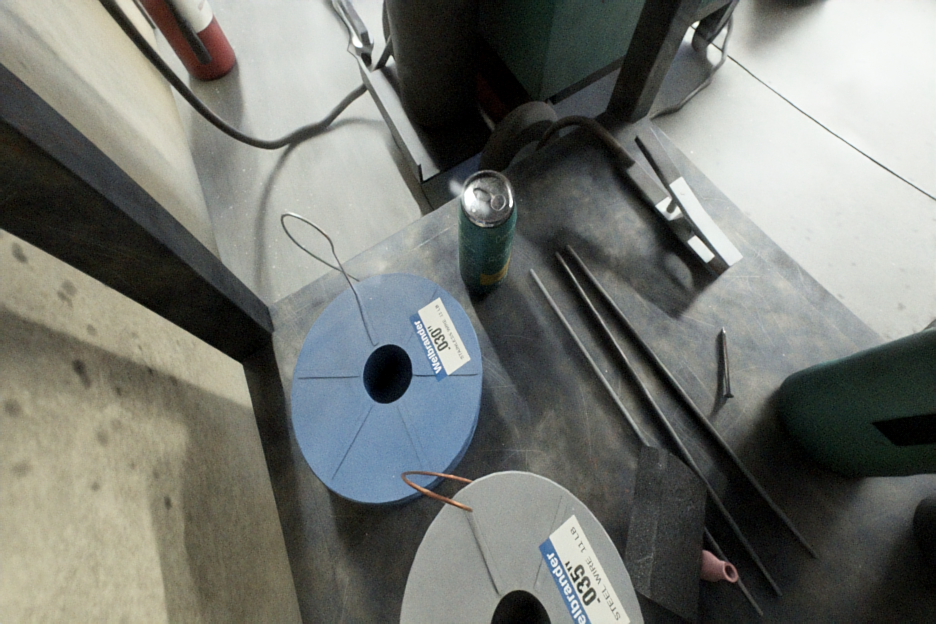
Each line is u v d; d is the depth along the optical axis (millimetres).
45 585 246
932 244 716
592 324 415
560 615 267
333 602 323
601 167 506
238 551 415
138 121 652
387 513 343
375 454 310
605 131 514
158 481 350
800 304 422
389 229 749
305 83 925
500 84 736
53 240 236
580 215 474
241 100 901
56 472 276
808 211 752
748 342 405
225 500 428
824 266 703
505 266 391
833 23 967
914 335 294
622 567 278
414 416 322
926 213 743
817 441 346
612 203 481
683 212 439
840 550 332
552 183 496
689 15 443
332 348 348
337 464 307
